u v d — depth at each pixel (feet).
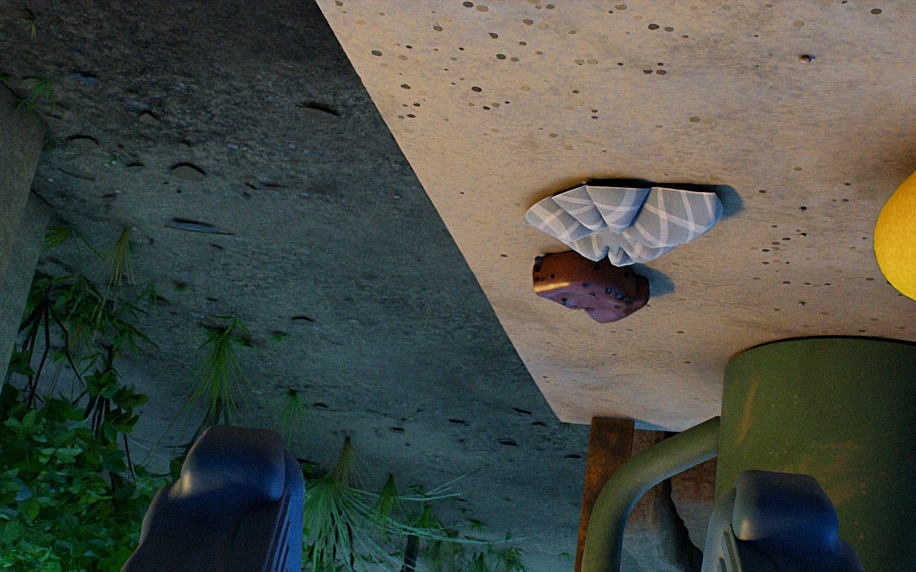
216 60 7.159
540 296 2.084
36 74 7.626
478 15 1.464
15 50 7.380
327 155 8.109
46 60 7.442
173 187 8.924
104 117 8.036
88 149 8.465
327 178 8.432
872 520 2.115
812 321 2.206
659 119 1.627
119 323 11.841
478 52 1.539
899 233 1.556
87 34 7.095
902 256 1.560
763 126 1.606
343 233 9.280
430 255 9.448
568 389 2.804
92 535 12.887
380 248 9.448
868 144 1.609
